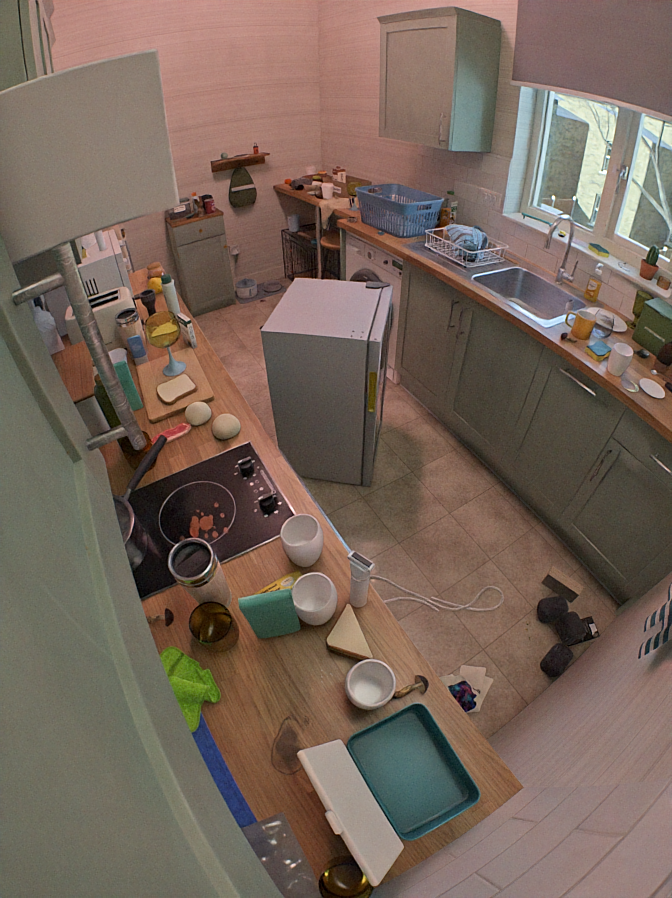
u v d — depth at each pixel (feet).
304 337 4.952
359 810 1.344
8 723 0.224
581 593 5.375
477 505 6.559
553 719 2.744
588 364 4.253
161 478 3.170
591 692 2.590
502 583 5.598
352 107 8.209
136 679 0.534
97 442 0.930
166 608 2.354
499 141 5.630
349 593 2.547
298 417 5.965
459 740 1.886
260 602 1.951
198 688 2.004
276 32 7.134
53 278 0.645
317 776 1.321
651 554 4.262
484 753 1.818
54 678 0.345
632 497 4.337
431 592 5.564
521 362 5.280
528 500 6.436
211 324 10.539
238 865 0.389
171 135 7.967
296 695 2.101
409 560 5.924
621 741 1.332
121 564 0.799
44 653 0.353
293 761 1.832
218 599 2.319
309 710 2.041
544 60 3.993
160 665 0.700
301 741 1.915
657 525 4.081
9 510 0.425
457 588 5.587
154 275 5.619
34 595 0.399
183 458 3.336
